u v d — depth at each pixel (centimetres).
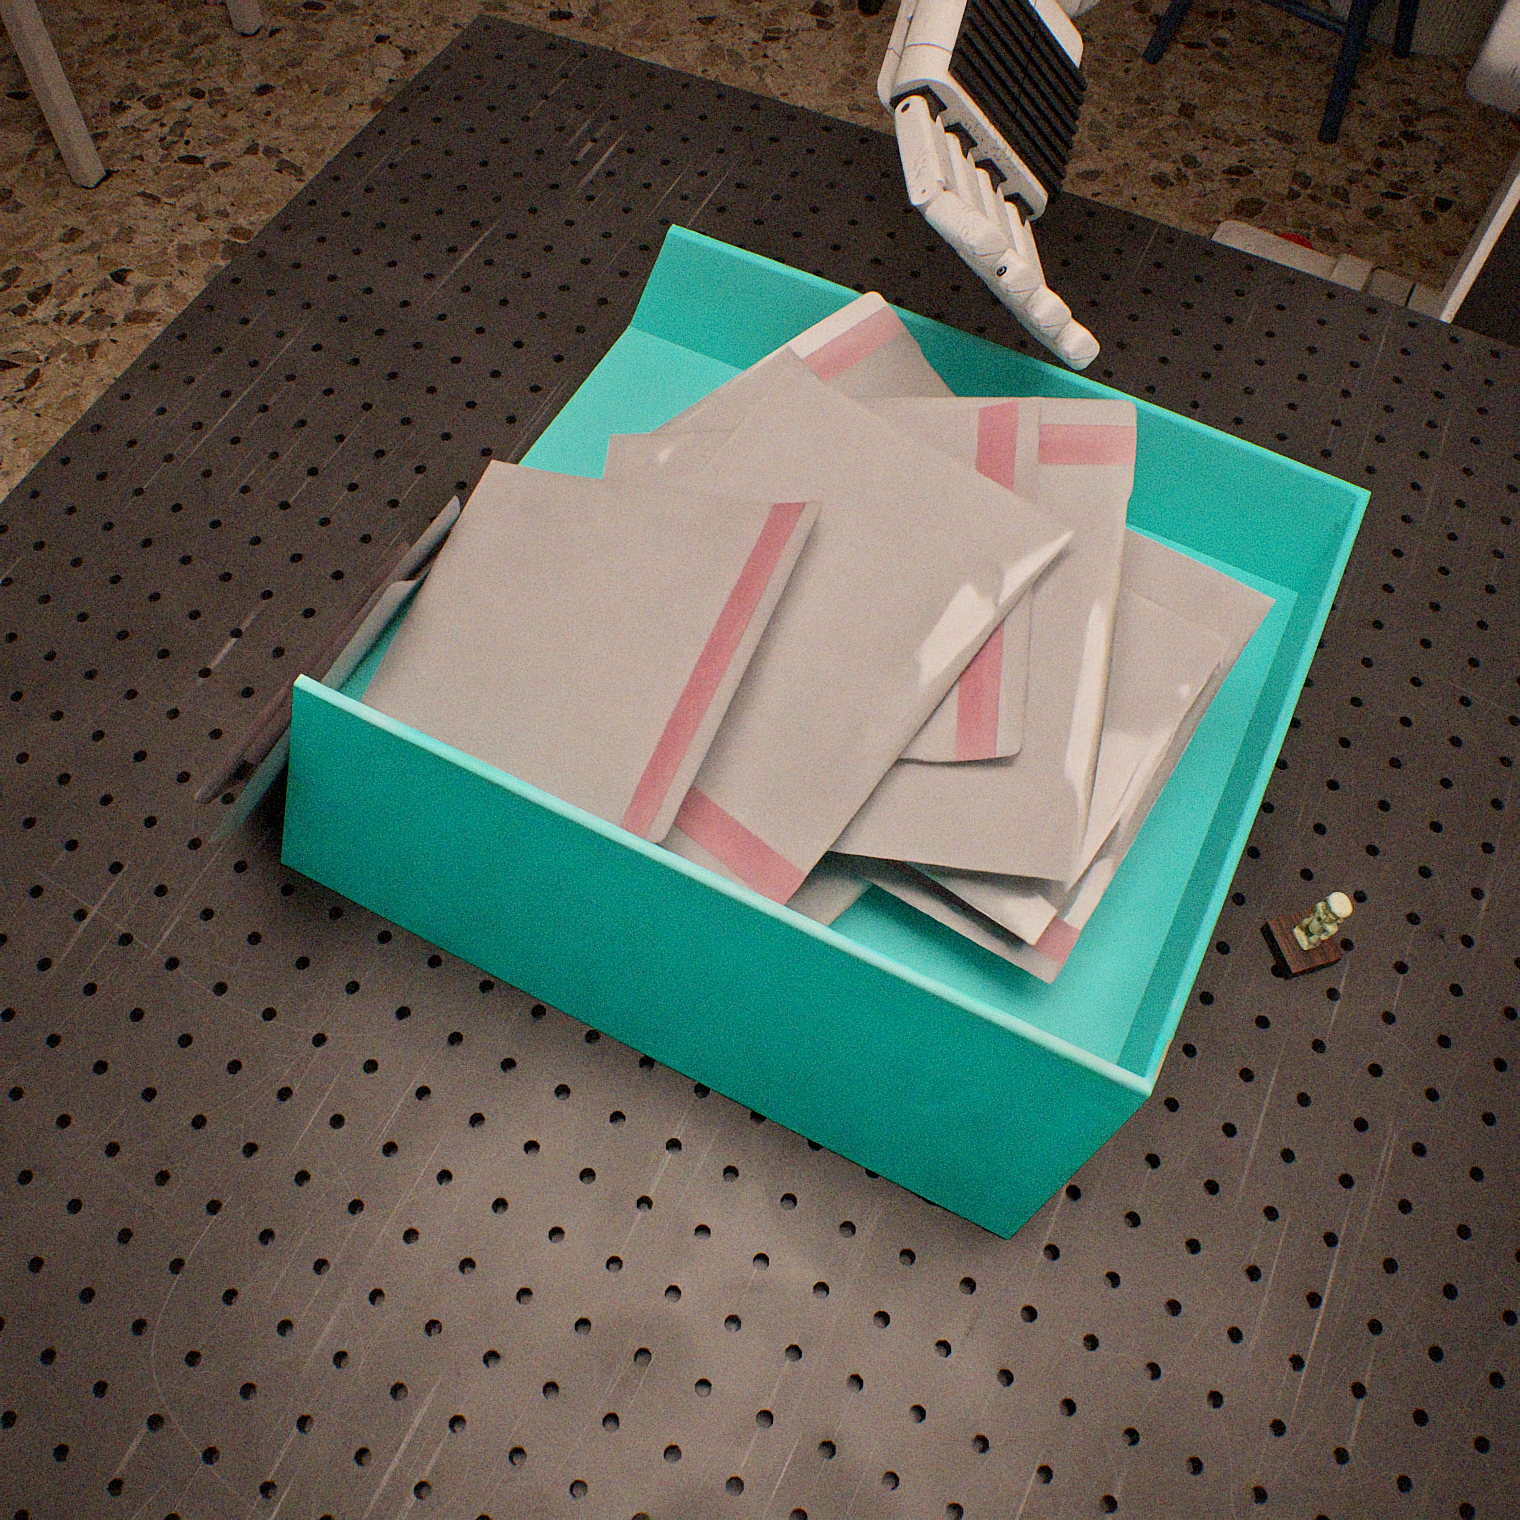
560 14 212.4
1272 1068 56.5
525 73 87.7
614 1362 50.3
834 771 41.2
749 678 43.0
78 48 207.0
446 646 47.5
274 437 71.8
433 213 80.7
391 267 79.0
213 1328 50.4
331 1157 53.7
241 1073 55.2
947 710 41.3
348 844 53.0
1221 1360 50.8
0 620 65.7
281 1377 49.7
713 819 42.2
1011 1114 42.4
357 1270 51.6
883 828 41.5
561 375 74.4
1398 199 196.1
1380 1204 53.8
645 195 81.9
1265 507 50.1
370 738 43.0
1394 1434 49.6
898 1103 46.4
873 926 45.4
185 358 74.5
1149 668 43.2
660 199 81.7
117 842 60.1
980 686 41.0
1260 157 199.6
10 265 182.1
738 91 87.2
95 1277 51.1
